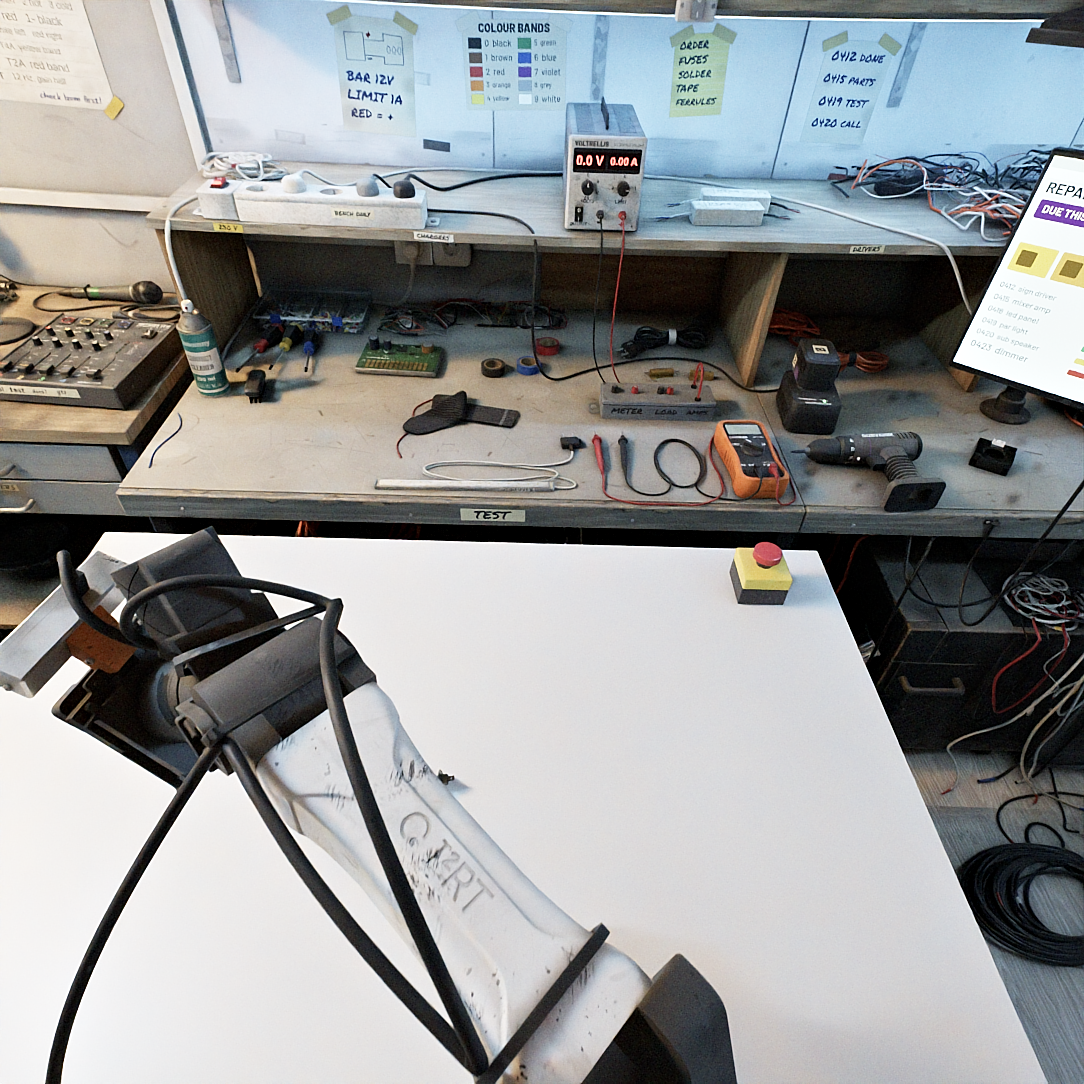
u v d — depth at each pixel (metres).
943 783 1.732
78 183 1.583
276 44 1.405
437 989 0.245
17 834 0.779
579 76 1.437
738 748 0.881
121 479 1.386
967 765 1.770
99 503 1.426
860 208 1.435
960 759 1.782
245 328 1.620
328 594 1.047
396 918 0.301
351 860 0.310
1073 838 1.647
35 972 0.686
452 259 1.642
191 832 0.784
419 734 0.880
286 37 1.398
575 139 1.197
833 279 1.721
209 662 0.377
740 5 1.129
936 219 1.395
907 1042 0.667
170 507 1.202
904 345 1.663
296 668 0.347
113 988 0.677
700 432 1.373
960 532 1.241
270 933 0.713
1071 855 1.583
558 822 0.803
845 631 1.028
